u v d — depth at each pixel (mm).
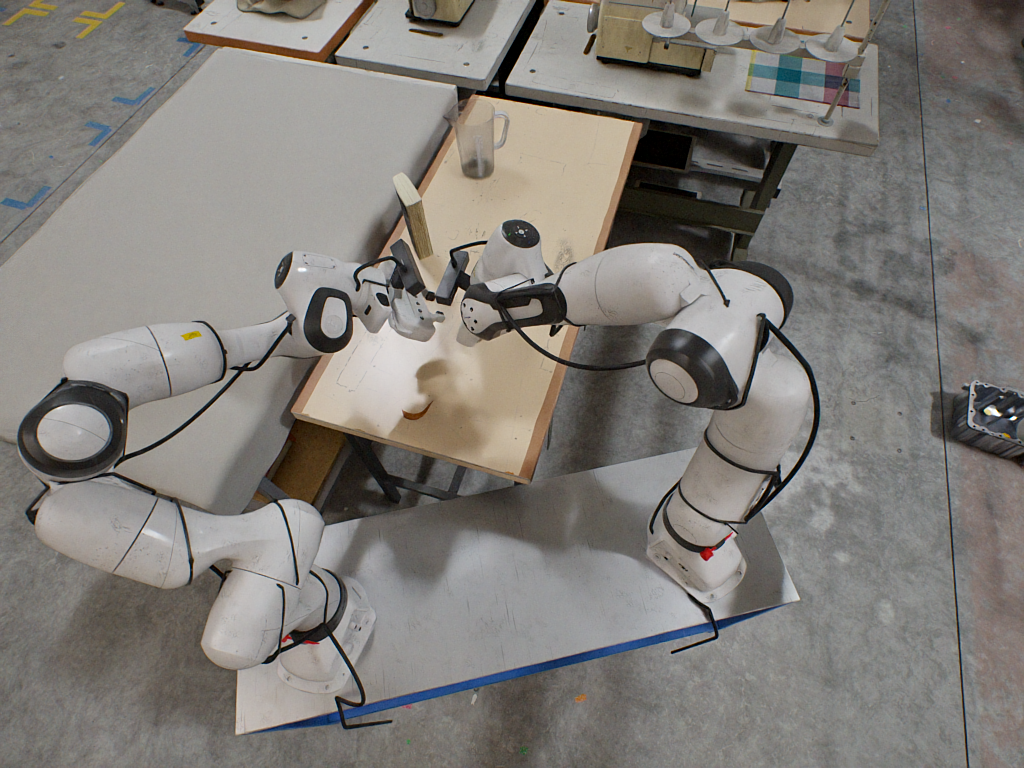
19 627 1706
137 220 1463
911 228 2460
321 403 1204
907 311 2237
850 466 1915
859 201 2549
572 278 772
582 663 1629
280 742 1545
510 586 1162
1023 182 2591
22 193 2678
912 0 3394
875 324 2208
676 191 2452
